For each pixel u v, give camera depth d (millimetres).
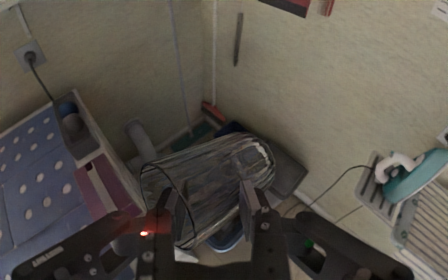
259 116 1295
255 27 963
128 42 972
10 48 556
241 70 1206
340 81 763
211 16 1155
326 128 932
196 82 1546
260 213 88
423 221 427
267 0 788
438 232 382
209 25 1211
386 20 514
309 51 810
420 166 408
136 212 412
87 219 397
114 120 1168
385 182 538
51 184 446
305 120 1016
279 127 1200
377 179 567
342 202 1064
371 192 549
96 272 56
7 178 428
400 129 629
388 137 685
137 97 1212
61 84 812
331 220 1206
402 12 460
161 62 1204
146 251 55
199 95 1663
